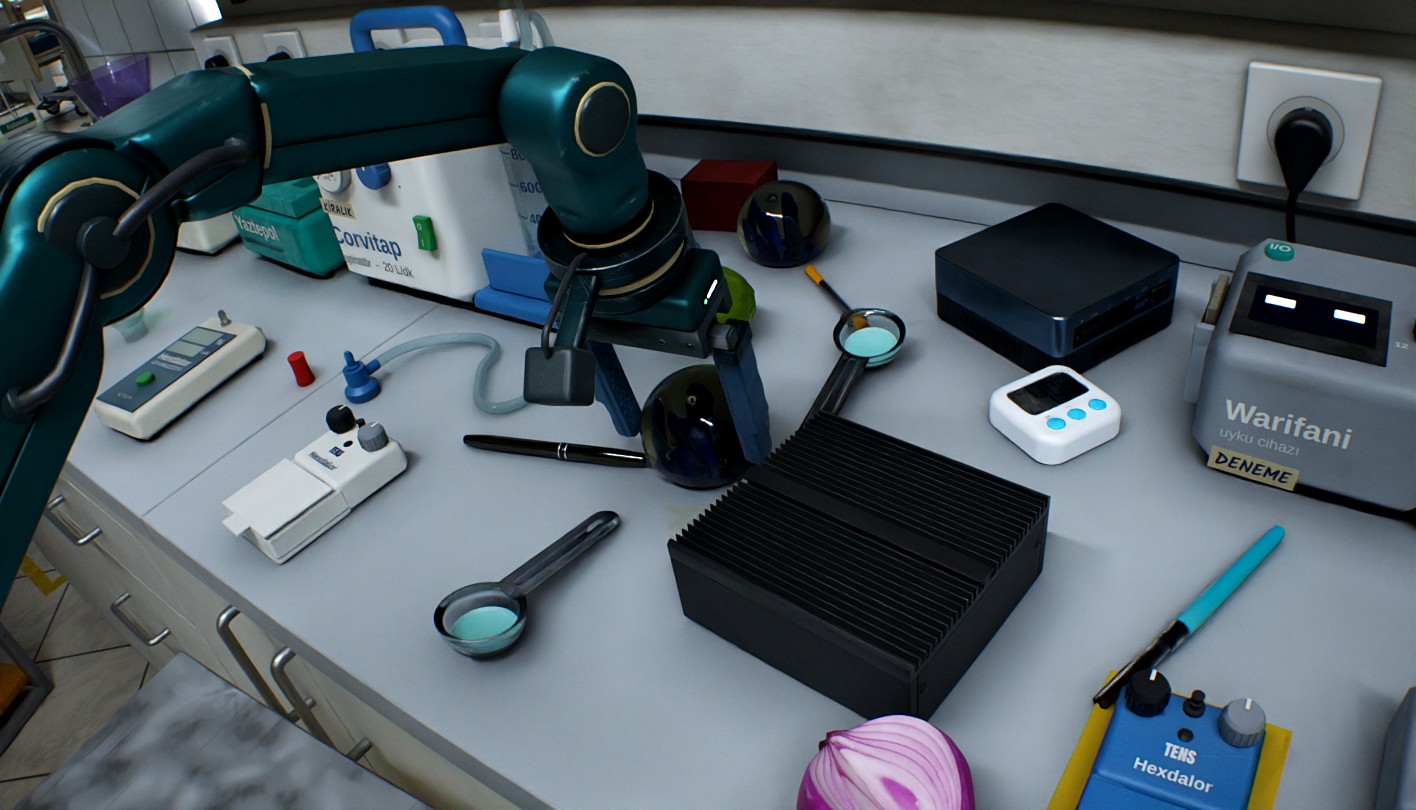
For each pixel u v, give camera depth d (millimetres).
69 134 273
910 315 711
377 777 505
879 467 494
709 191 850
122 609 1409
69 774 527
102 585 1402
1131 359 626
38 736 1655
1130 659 435
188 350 786
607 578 538
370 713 669
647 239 429
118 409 729
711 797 415
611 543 561
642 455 608
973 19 656
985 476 476
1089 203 738
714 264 456
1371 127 524
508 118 380
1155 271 610
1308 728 383
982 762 406
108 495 690
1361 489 460
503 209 799
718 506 493
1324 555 460
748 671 470
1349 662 405
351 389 728
